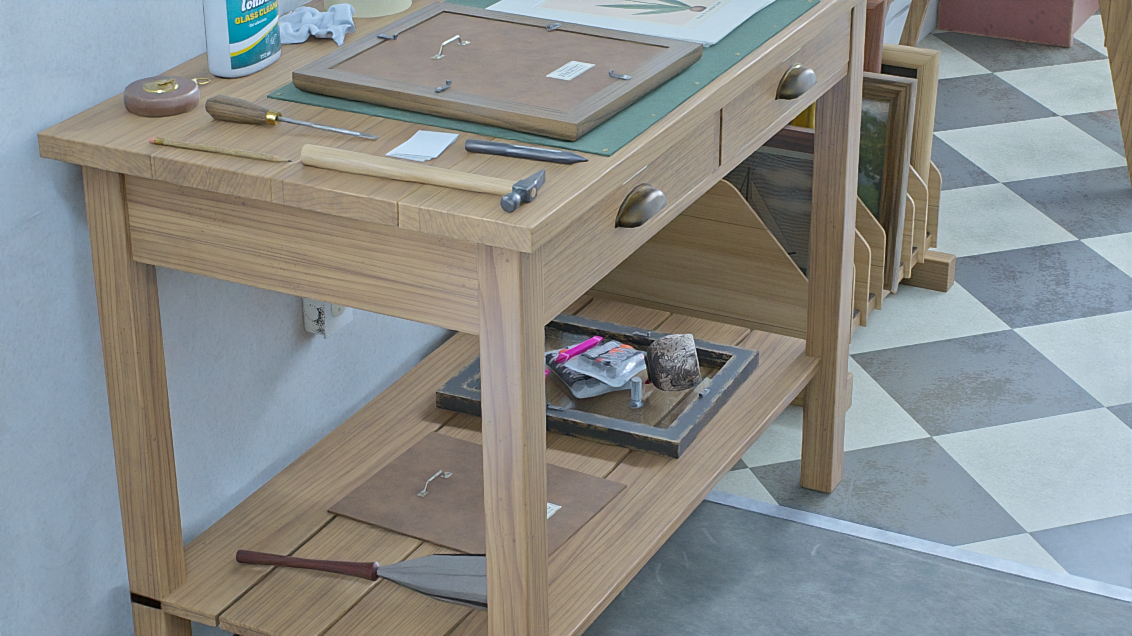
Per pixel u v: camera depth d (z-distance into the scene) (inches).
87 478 100.31
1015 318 147.40
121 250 93.22
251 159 88.15
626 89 92.01
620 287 138.02
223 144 89.75
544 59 95.93
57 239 95.07
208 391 107.92
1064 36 199.67
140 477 98.16
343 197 84.99
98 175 92.13
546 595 92.03
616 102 91.07
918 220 148.94
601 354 118.71
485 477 88.79
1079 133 179.64
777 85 105.75
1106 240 159.35
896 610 114.89
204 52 100.76
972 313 148.19
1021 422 133.84
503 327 85.36
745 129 102.99
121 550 103.81
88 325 98.21
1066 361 141.41
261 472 113.80
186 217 91.30
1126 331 145.39
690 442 113.55
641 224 91.65
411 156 88.05
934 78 146.45
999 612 114.61
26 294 93.89
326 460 112.61
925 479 127.54
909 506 124.72
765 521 123.36
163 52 99.38
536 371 86.94
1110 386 138.12
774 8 105.67
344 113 93.01
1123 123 166.76
